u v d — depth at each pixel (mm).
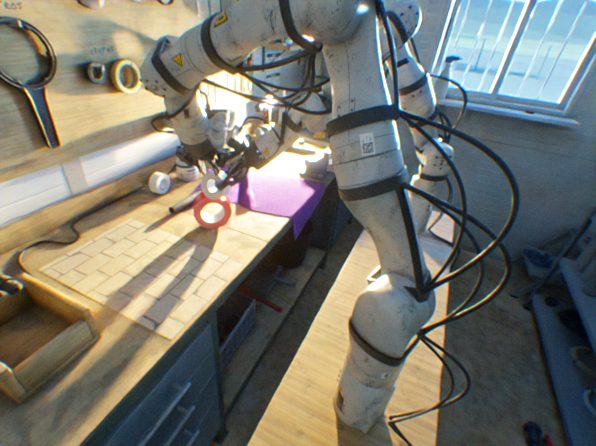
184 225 1110
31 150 905
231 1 1465
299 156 1738
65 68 921
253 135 1963
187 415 846
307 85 2517
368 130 384
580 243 2066
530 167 2199
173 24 1214
